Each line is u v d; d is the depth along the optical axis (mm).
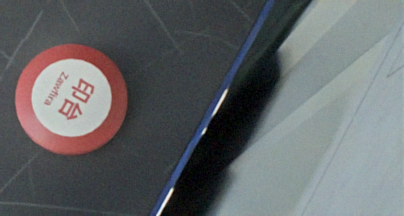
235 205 675
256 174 654
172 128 761
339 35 626
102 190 754
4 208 752
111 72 747
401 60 285
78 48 751
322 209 280
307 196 313
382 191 225
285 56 823
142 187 754
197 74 767
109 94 745
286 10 1324
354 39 551
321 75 605
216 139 1217
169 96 765
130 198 753
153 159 757
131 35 772
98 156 758
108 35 773
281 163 566
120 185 754
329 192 283
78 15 775
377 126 268
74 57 749
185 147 759
